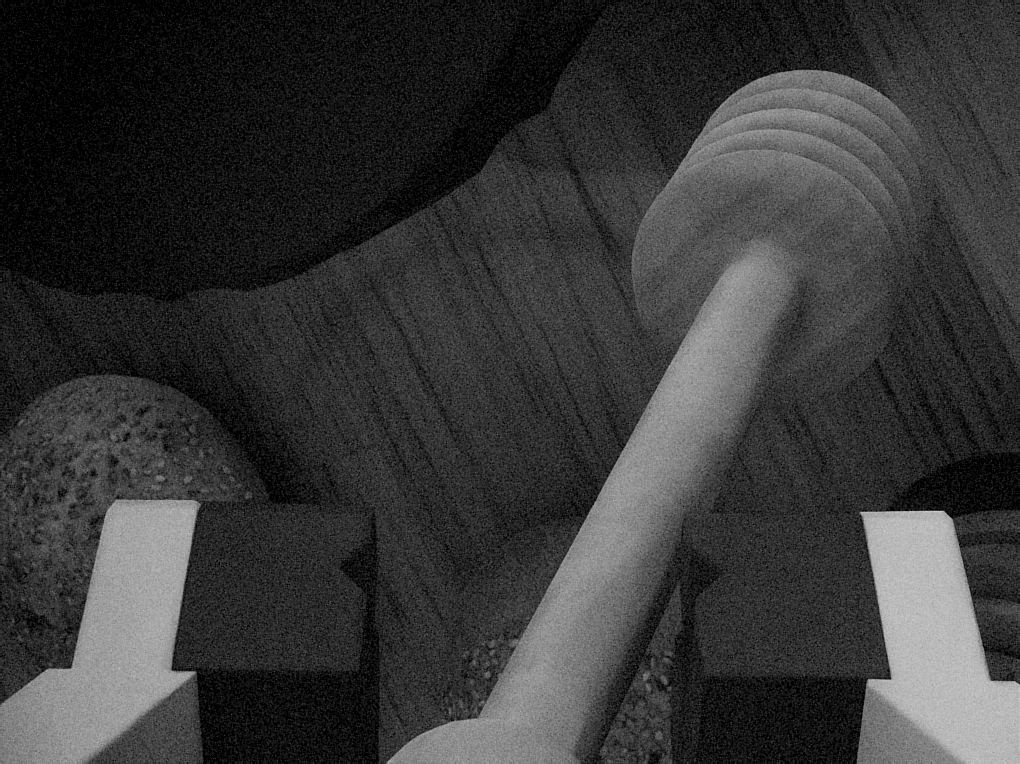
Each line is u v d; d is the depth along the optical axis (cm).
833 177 19.0
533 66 30.3
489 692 44.5
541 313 44.7
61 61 32.3
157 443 48.2
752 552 13.8
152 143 32.0
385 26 29.3
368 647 14.0
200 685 12.8
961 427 41.3
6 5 32.4
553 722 13.0
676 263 19.4
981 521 36.7
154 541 13.6
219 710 12.9
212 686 12.8
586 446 45.5
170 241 32.6
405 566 49.1
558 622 13.9
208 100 31.2
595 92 42.1
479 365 46.0
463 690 45.1
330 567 13.5
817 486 43.3
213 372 49.6
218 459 48.6
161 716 12.5
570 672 13.4
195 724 12.8
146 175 32.3
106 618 13.0
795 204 19.0
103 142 32.5
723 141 19.7
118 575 13.3
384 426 47.8
